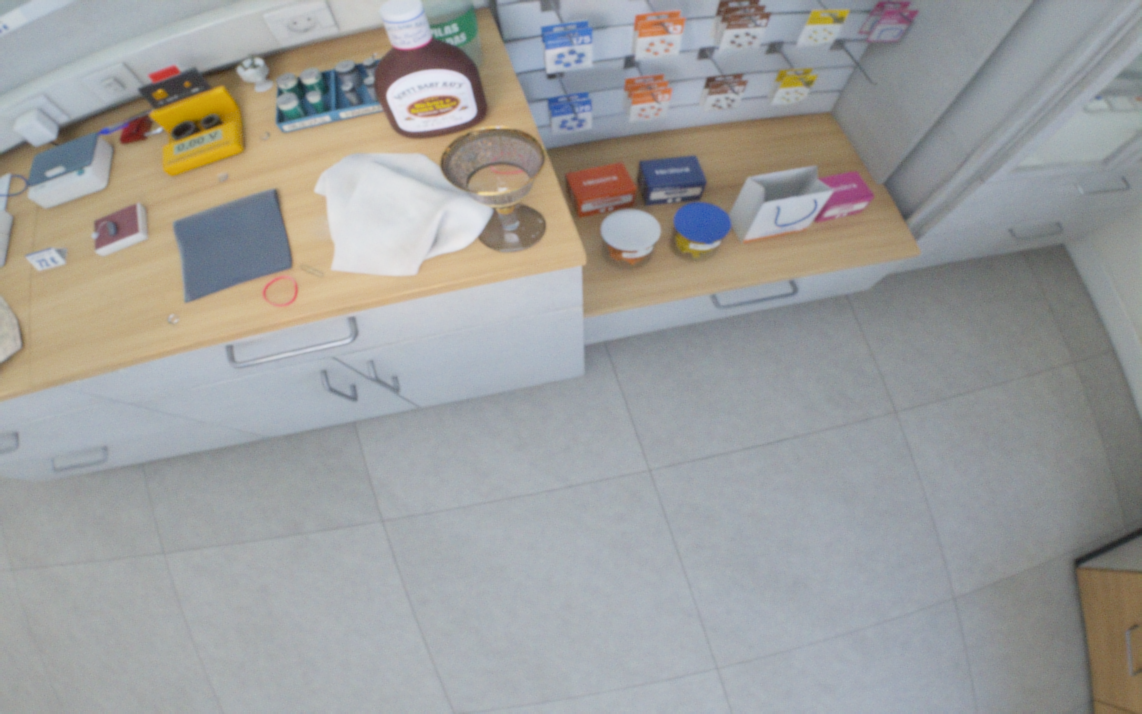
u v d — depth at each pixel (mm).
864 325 1655
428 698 1417
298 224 760
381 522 1537
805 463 1565
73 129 823
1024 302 1671
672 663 1440
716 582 1493
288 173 781
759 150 1345
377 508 1546
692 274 1269
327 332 843
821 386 1615
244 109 814
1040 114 819
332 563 1509
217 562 1506
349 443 1588
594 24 946
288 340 837
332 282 739
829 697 1403
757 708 1401
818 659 1433
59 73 684
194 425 1197
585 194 1223
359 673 1433
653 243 1163
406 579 1500
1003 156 956
